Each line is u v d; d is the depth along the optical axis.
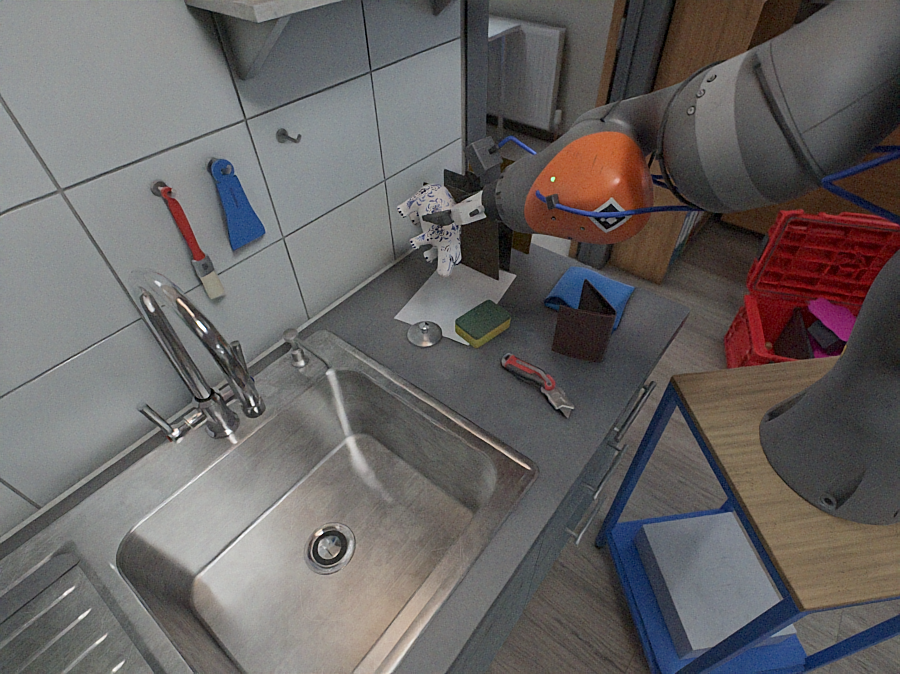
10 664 0.587
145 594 0.661
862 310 0.683
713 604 1.209
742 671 1.196
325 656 0.749
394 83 0.889
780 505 0.782
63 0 0.497
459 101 1.055
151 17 0.561
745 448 0.855
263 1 0.520
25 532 0.695
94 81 0.546
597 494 1.062
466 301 1.024
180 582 0.796
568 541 1.570
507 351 0.925
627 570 1.363
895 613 1.415
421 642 0.595
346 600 0.803
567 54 3.142
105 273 0.643
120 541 0.682
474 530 0.687
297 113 0.762
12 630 0.613
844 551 0.731
